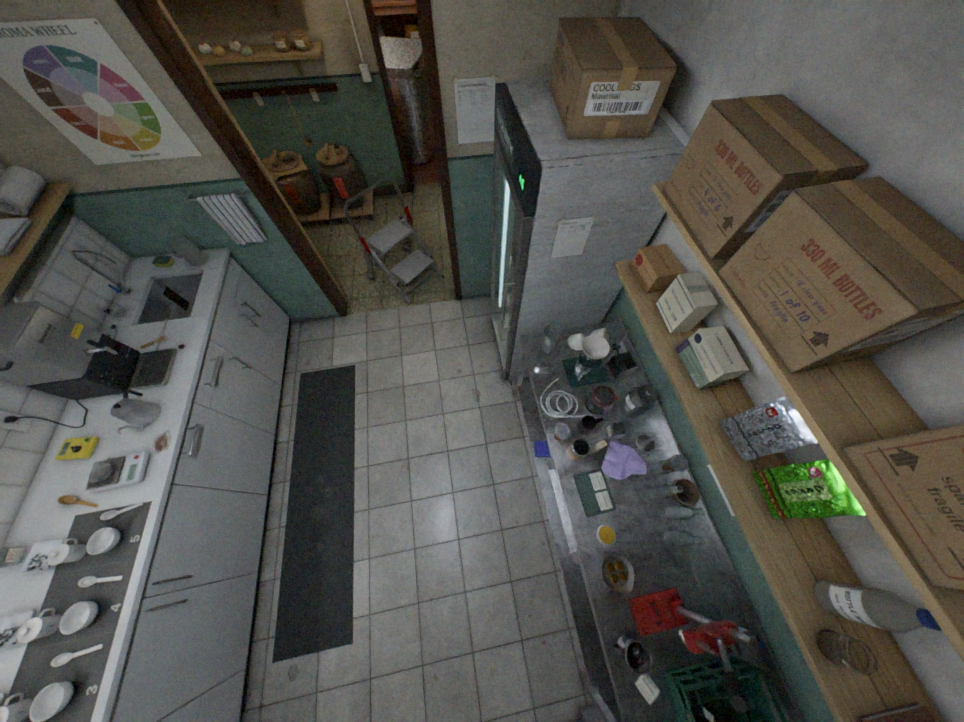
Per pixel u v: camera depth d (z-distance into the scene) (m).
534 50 1.513
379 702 1.762
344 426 2.471
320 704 1.755
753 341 0.790
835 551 0.881
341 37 2.548
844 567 0.864
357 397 2.586
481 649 1.872
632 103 1.041
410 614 1.943
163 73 1.350
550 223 1.259
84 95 1.362
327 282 2.605
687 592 1.292
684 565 1.335
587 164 1.067
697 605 1.273
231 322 2.063
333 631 1.898
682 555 1.352
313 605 1.954
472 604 1.970
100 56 1.273
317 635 1.888
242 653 1.732
